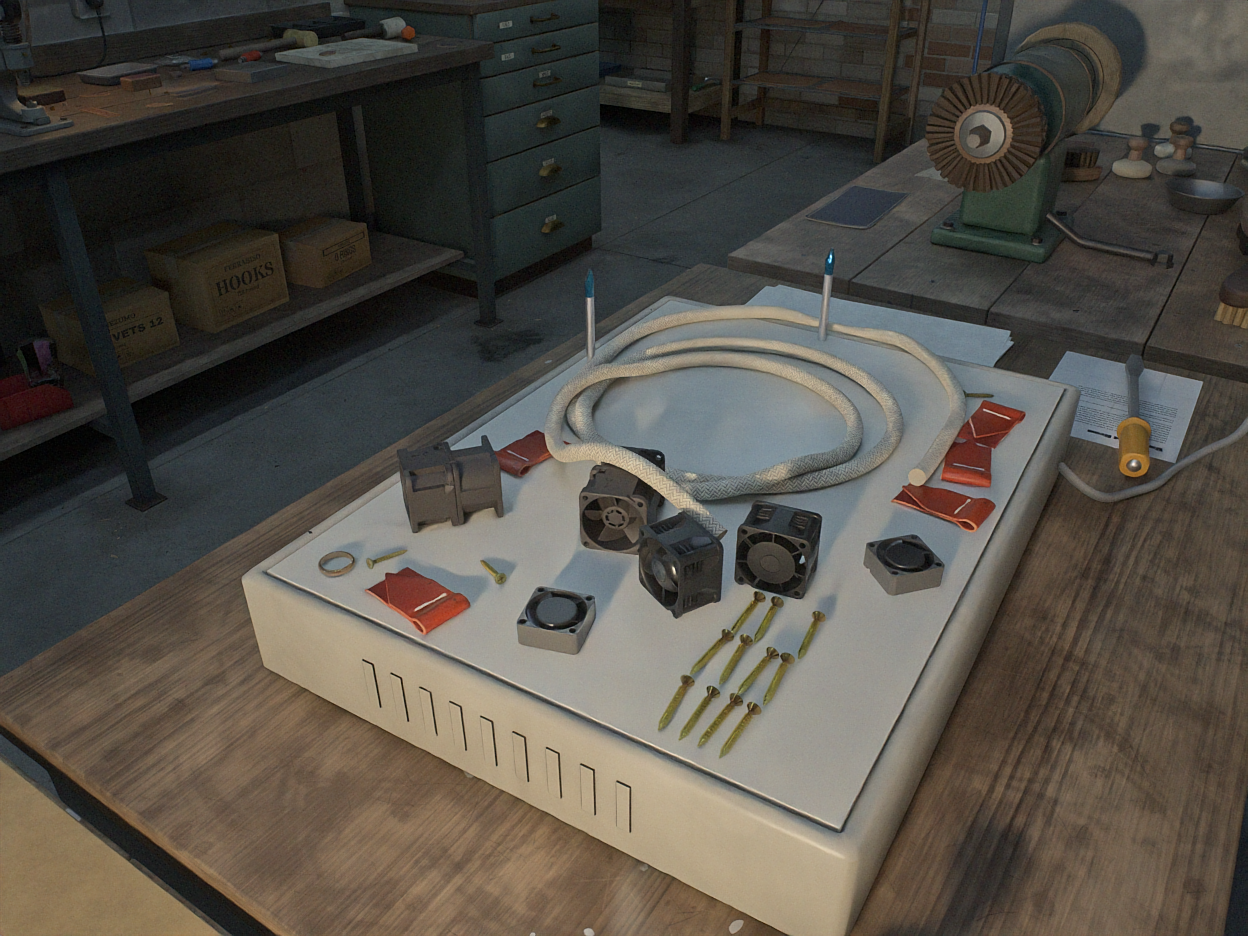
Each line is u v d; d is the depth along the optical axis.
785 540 0.540
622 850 0.491
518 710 0.482
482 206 3.058
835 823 0.421
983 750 0.553
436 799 0.526
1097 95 1.376
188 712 0.579
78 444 2.613
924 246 1.329
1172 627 0.640
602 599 0.550
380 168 3.423
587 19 3.382
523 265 3.480
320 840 0.504
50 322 2.476
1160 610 0.654
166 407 2.788
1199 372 1.046
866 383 0.756
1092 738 0.560
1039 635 0.634
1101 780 0.534
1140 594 0.669
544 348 3.109
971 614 0.539
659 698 0.485
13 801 0.523
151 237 2.858
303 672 0.580
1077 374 0.953
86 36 2.539
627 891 0.478
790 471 0.627
